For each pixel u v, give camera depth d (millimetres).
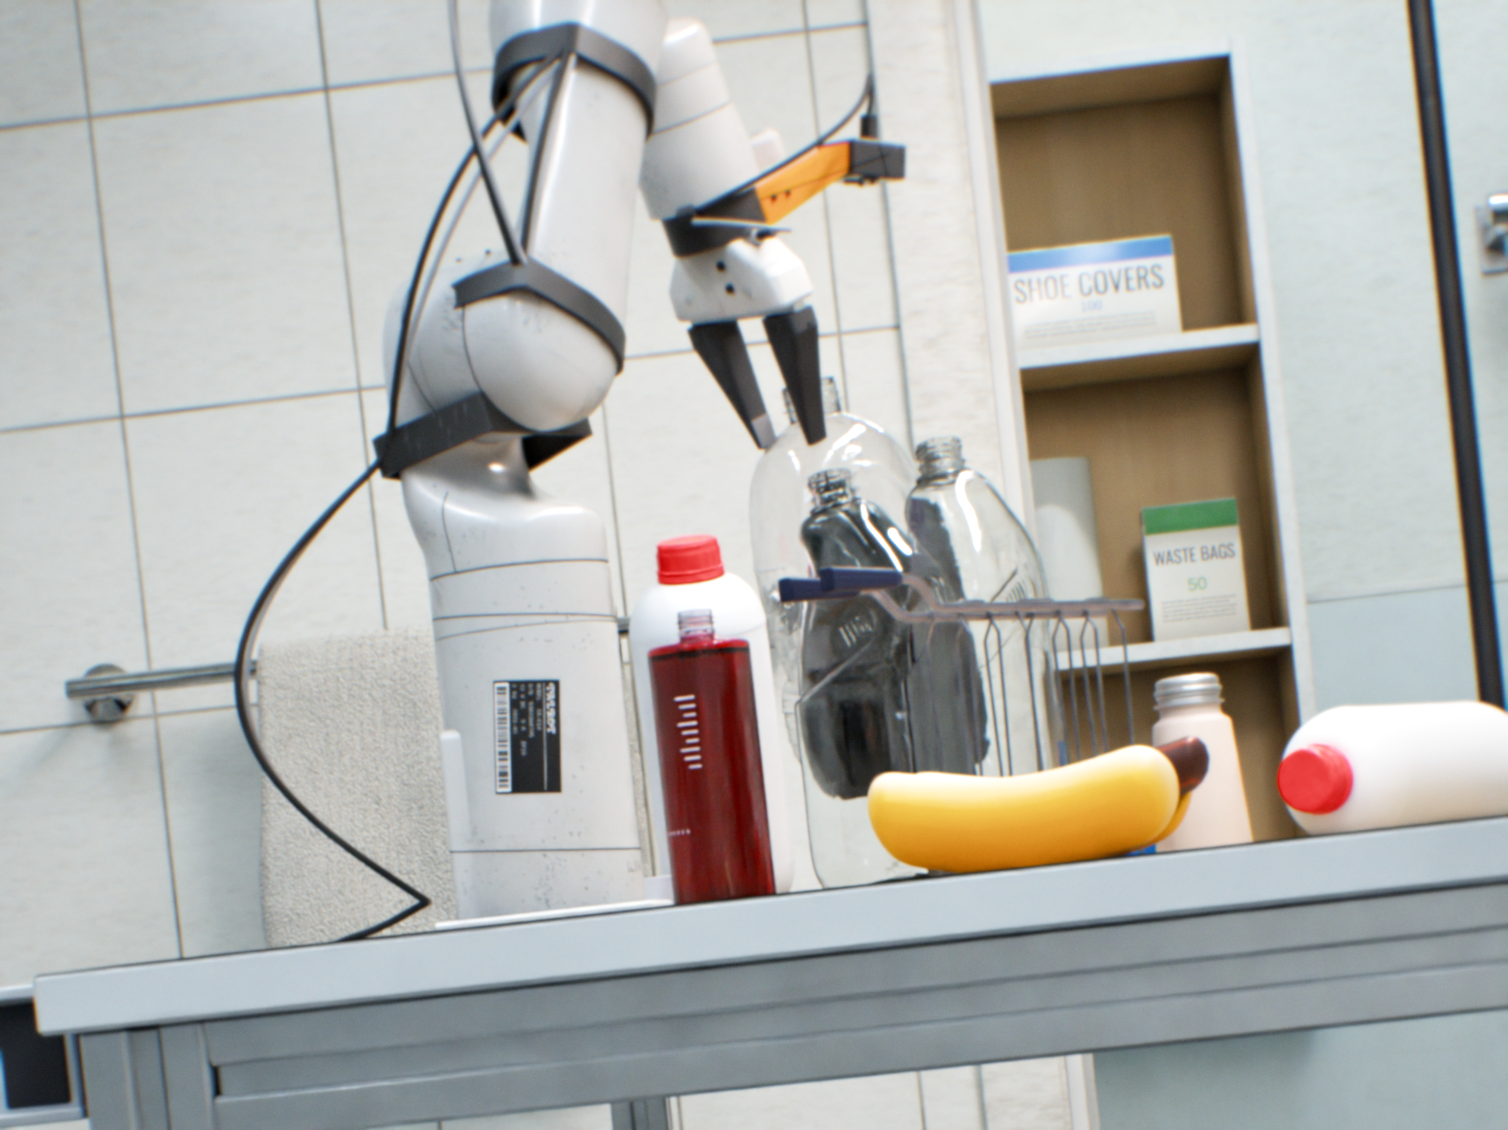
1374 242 4635
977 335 3240
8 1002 1250
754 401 2533
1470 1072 4651
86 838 3305
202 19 3282
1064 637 4494
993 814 1630
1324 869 1163
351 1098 1196
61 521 3299
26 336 3297
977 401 3241
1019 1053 1181
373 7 3274
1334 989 1173
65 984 1192
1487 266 4623
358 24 3275
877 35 3235
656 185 2441
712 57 2433
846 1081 3273
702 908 1177
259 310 3285
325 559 3287
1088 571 4506
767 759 2476
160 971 1189
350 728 3198
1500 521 4634
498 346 1930
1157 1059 4672
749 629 2451
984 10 4654
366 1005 1195
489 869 1958
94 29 3287
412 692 3193
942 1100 3269
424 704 3190
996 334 3253
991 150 3296
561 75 1967
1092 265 4477
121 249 3291
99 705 3284
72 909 3307
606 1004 1190
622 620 3195
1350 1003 1173
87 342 3294
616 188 1985
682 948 1177
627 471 3271
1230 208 4609
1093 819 1615
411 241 3277
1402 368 4636
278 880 3203
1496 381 4631
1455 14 4623
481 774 1957
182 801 3299
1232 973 1184
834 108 3254
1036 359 4426
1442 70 4625
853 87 3252
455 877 1967
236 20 3280
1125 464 4652
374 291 3279
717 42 3259
